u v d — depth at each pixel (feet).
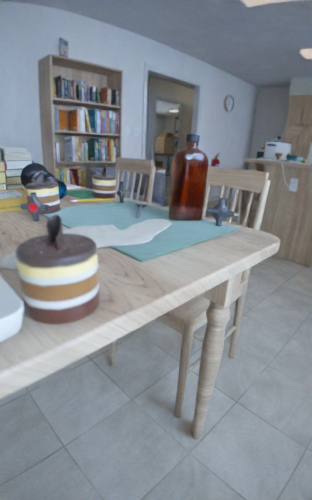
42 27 7.896
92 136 10.587
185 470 2.611
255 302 5.912
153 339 4.588
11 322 0.786
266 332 4.914
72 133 9.437
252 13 7.863
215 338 2.321
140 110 11.915
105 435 2.939
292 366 4.102
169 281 1.250
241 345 4.548
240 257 1.589
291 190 7.760
